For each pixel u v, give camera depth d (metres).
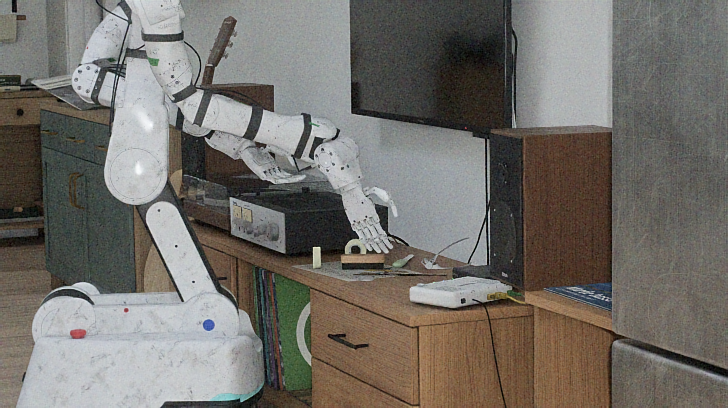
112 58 4.702
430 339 3.909
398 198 5.190
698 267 2.558
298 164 5.919
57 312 4.461
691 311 2.581
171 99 4.334
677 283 2.611
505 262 3.754
